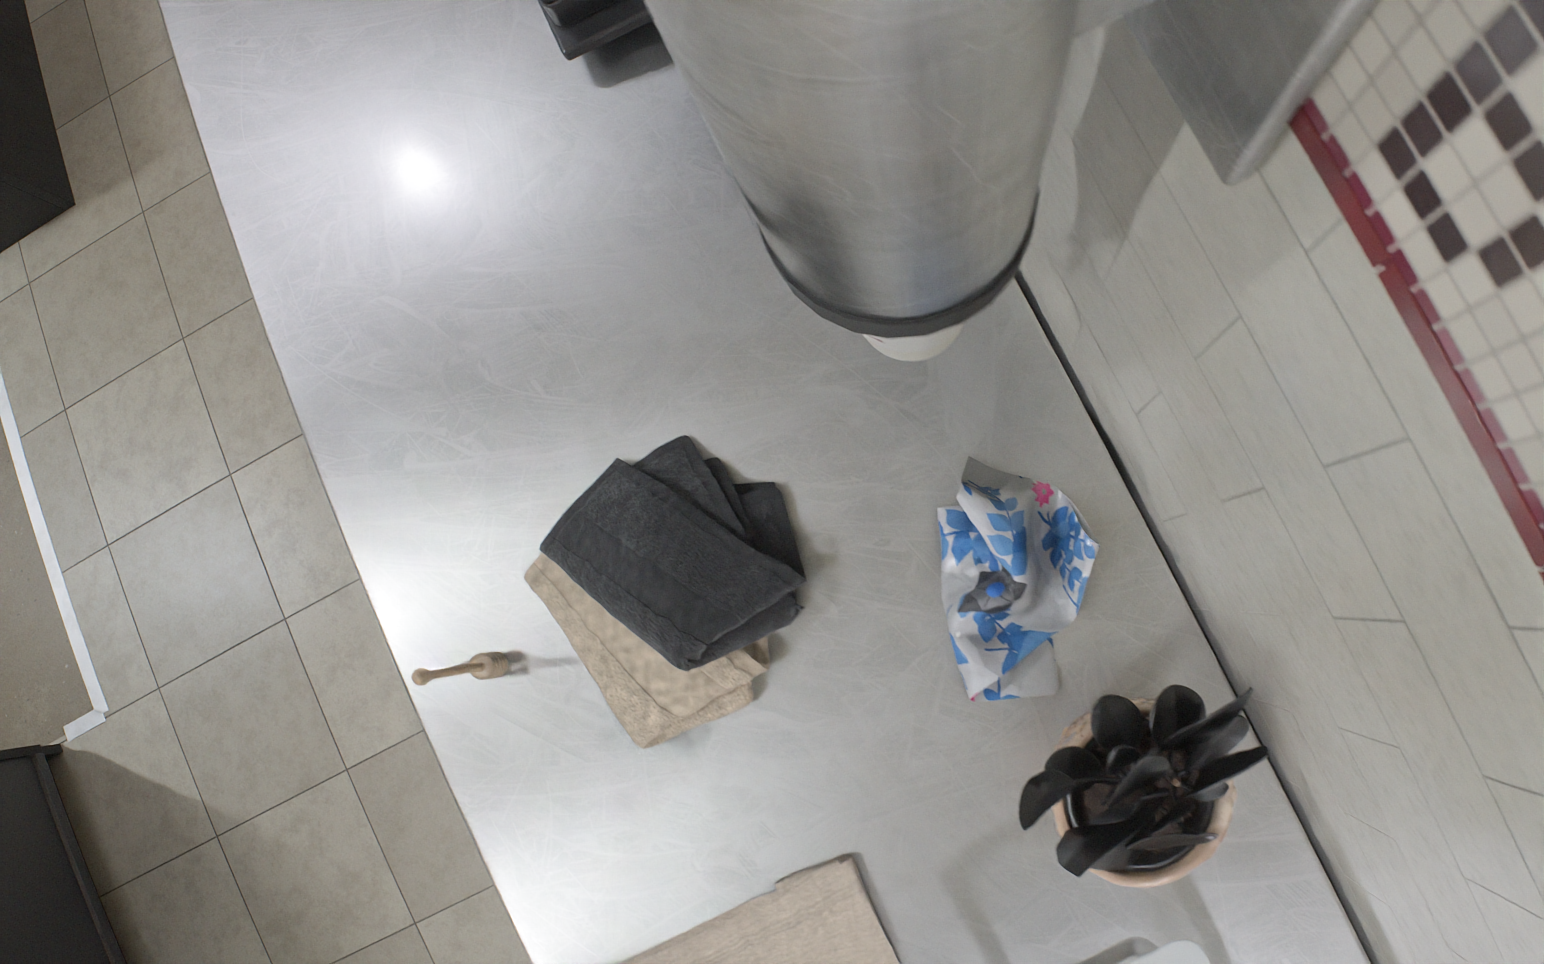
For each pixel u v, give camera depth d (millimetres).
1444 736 394
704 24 179
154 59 1708
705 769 683
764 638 687
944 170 237
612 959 667
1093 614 696
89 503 1608
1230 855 676
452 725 686
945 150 227
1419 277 261
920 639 694
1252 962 667
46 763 1493
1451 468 297
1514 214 213
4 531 1602
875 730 686
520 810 679
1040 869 675
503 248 727
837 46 175
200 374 1635
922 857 676
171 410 1628
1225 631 666
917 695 689
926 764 684
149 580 1592
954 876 675
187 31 751
